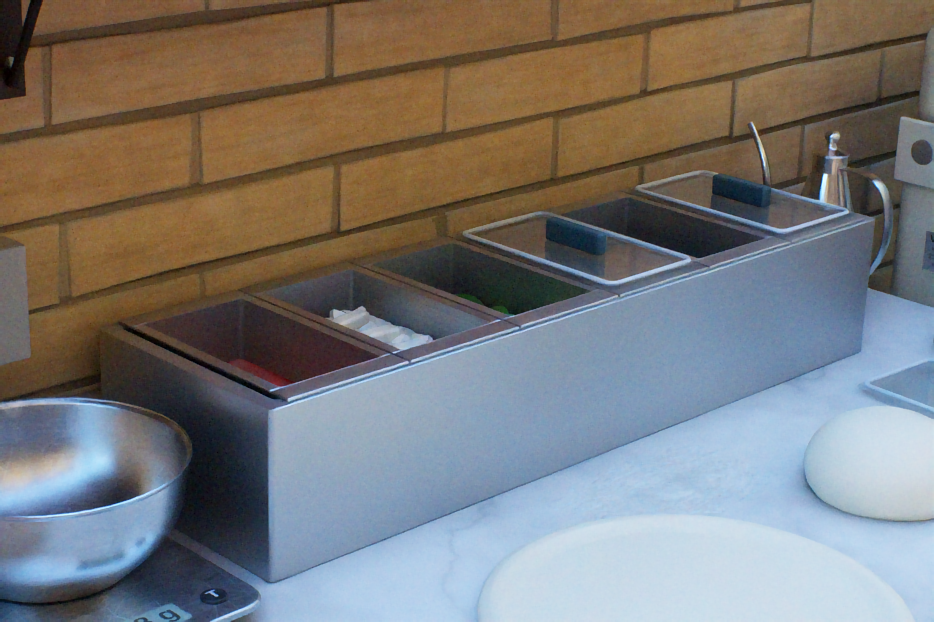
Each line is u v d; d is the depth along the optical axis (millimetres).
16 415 1305
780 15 1888
